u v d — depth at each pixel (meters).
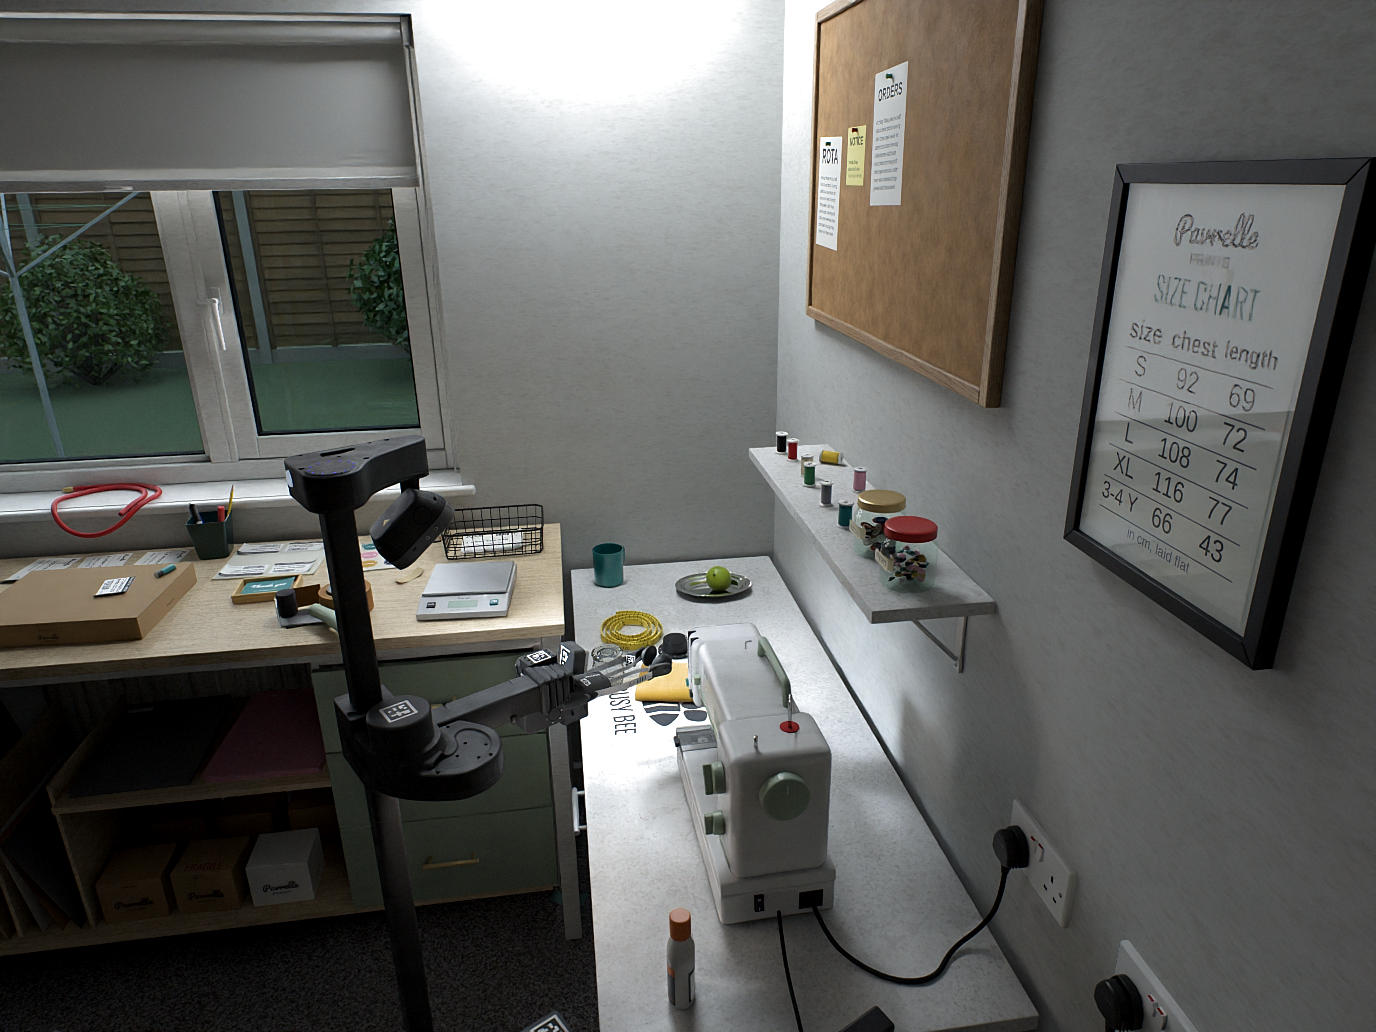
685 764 1.538
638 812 1.539
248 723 2.172
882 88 1.502
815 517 1.560
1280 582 0.729
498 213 2.173
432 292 2.354
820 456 1.845
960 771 1.405
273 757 2.042
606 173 2.178
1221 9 0.770
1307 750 0.729
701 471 2.479
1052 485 1.086
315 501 1.141
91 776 1.985
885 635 1.705
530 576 2.119
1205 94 0.794
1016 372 1.154
